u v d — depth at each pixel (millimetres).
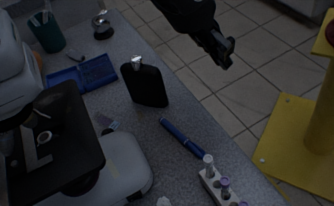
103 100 705
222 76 1751
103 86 737
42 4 902
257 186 506
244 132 1475
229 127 1510
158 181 544
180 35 2079
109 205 492
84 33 908
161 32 2142
